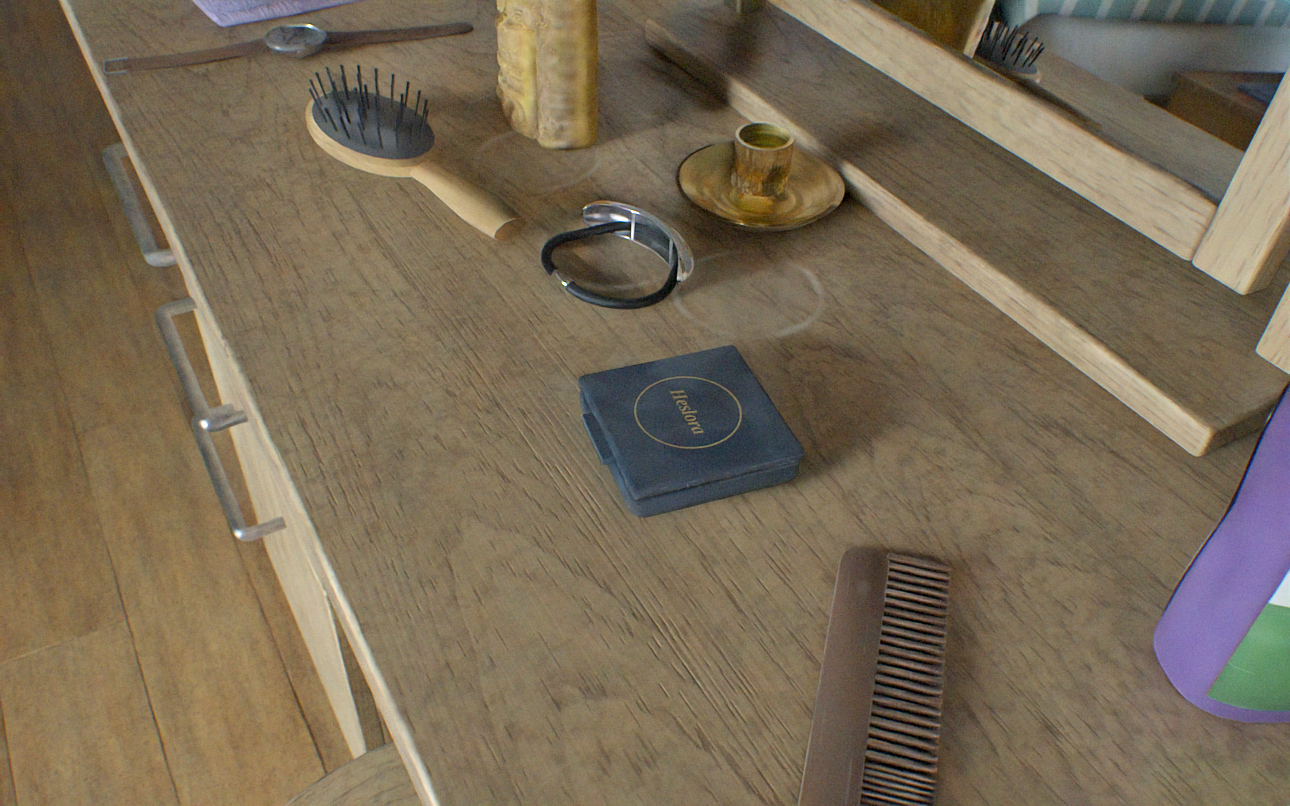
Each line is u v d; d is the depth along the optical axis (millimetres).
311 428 455
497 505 426
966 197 577
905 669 376
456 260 549
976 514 431
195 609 1300
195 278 531
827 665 371
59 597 1306
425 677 367
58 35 2463
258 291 525
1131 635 390
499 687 365
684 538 417
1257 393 464
